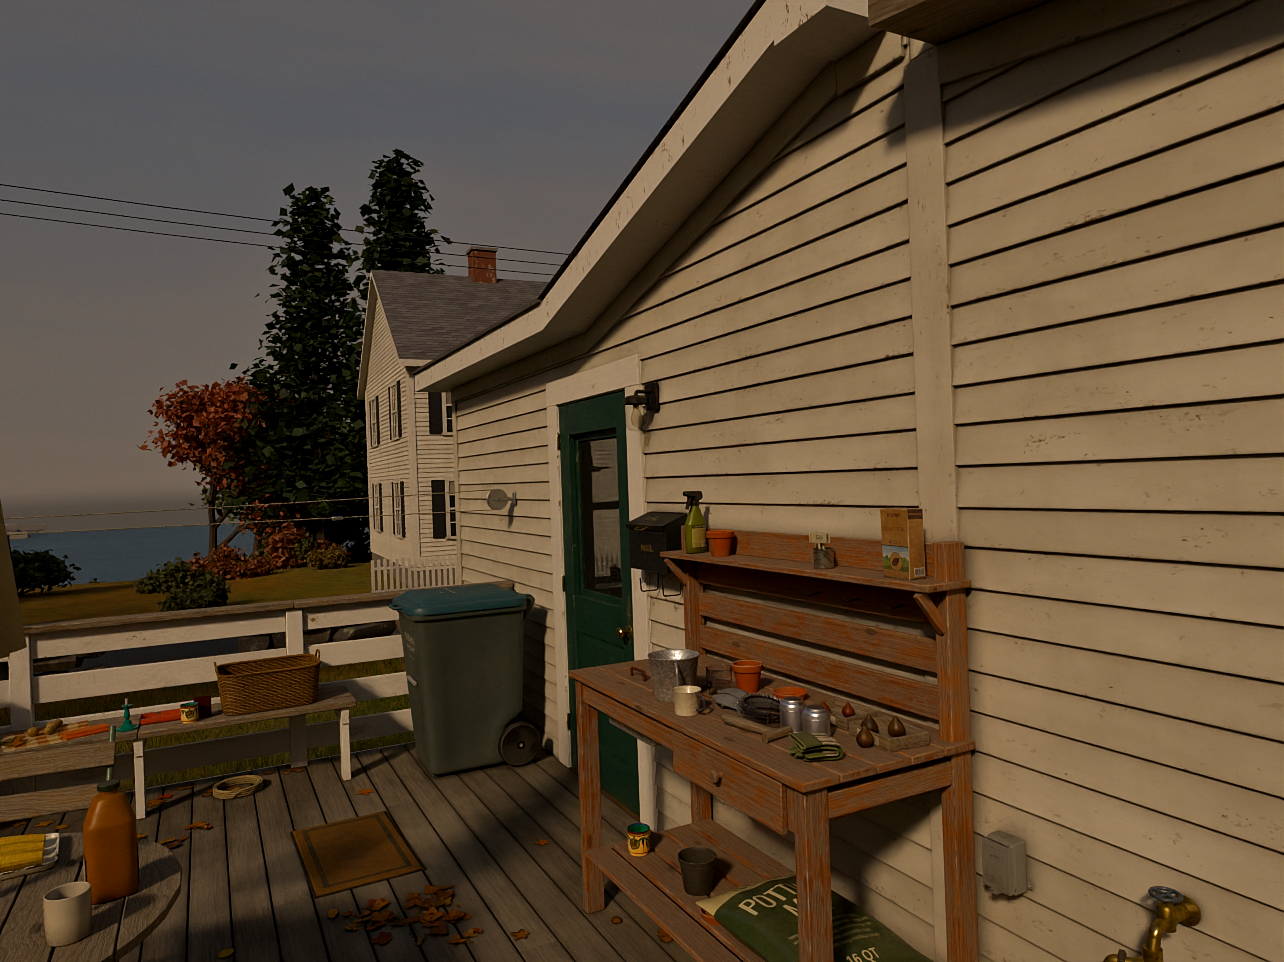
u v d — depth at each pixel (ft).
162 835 13.083
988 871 6.885
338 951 9.619
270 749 15.962
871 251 8.171
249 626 15.831
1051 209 6.466
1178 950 5.783
